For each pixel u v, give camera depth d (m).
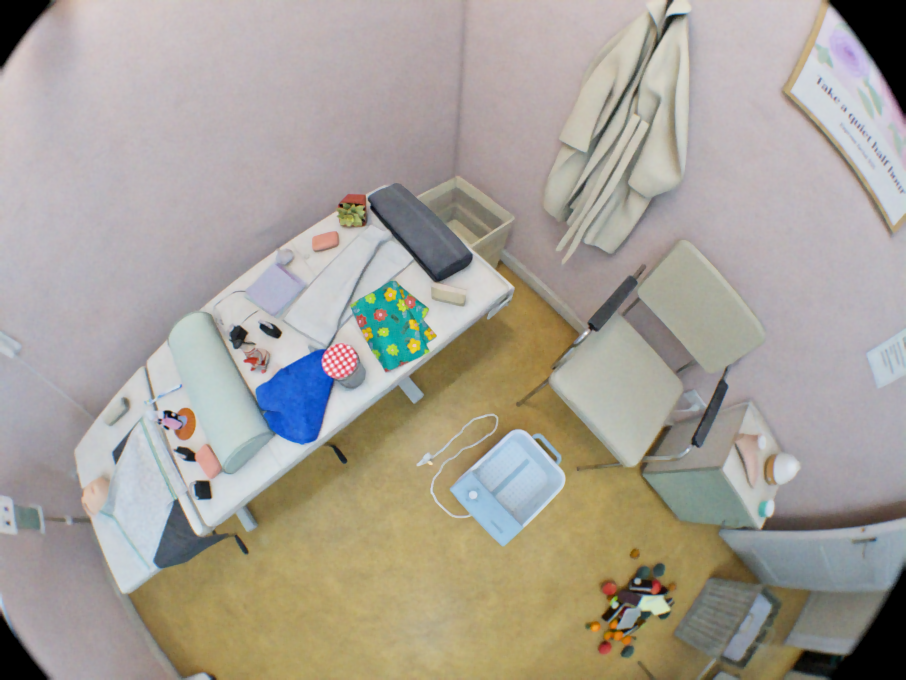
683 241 0.699
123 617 0.609
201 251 0.842
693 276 0.718
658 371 0.978
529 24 0.612
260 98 0.606
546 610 0.998
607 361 0.991
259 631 0.888
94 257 0.503
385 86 0.844
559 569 1.081
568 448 1.307
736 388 0.836
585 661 0.847
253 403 0.712
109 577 0.743
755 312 0.641
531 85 0.811
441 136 1.225
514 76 0.827
